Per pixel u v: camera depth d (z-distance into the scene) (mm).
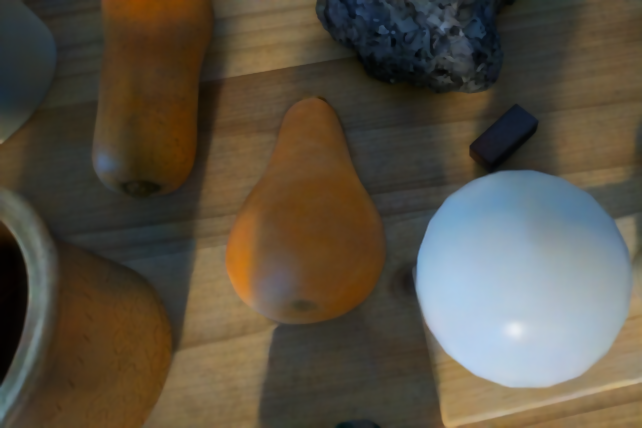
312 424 229
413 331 243
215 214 277
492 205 131
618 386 216
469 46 261
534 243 122
